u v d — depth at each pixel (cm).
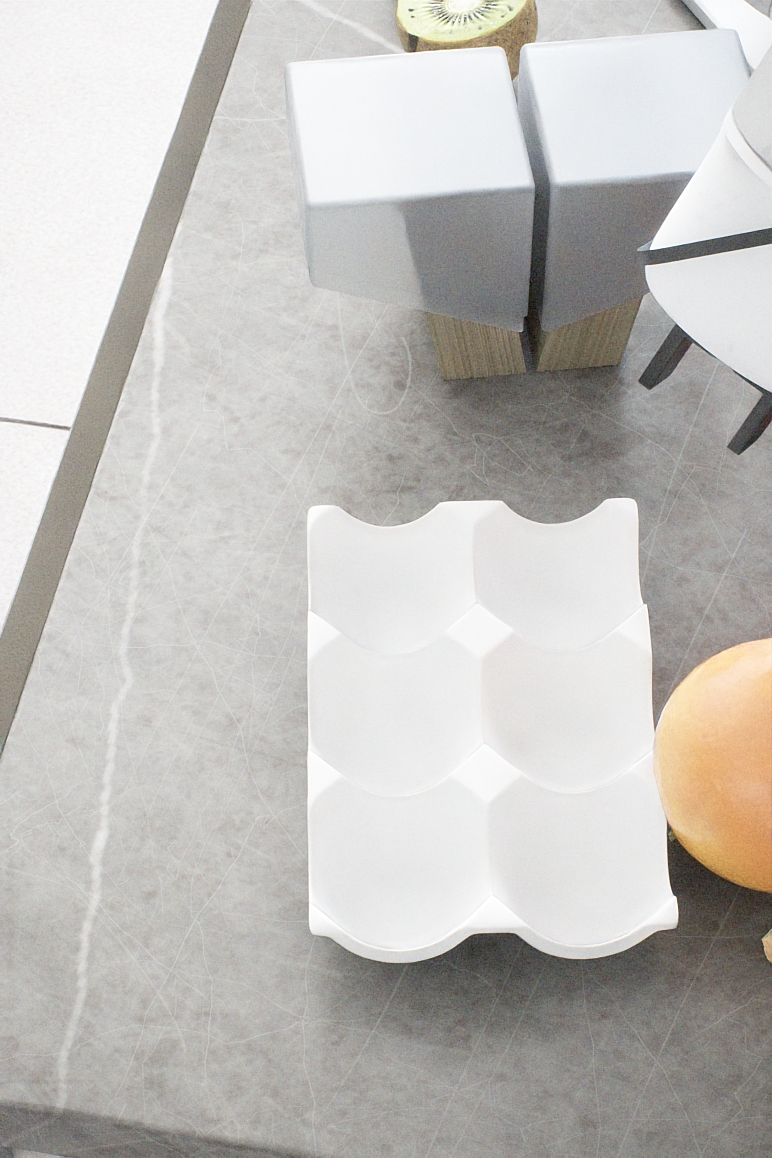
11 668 86.2
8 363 216.5
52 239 225.3
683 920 79.8
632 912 78.6
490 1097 76.1
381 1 105.7
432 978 78.5
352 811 79.1
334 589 85.6
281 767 83.1
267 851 81.2
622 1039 77.3
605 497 89.9
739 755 75.3
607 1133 75.4
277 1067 76.7
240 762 83.2
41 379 215.4
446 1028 77.5
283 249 97.1
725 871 77.3
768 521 89.3
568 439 91.5
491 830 78.2
